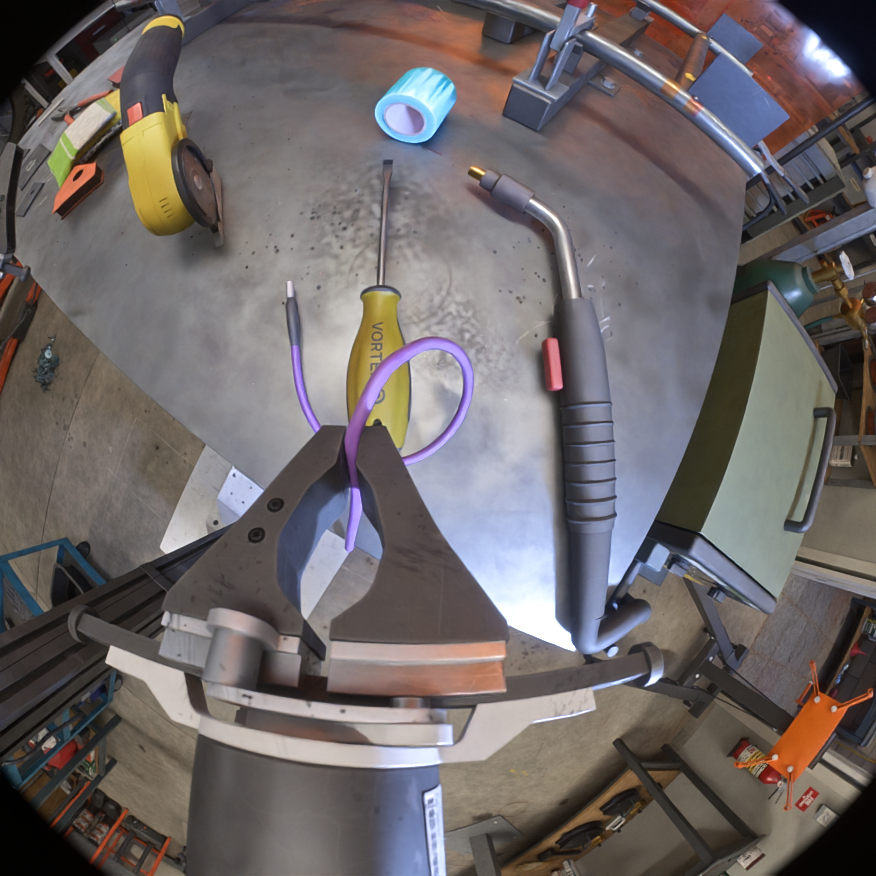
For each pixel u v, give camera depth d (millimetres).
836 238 384
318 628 1074
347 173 220
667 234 248
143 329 202
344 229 218
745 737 862
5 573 466
